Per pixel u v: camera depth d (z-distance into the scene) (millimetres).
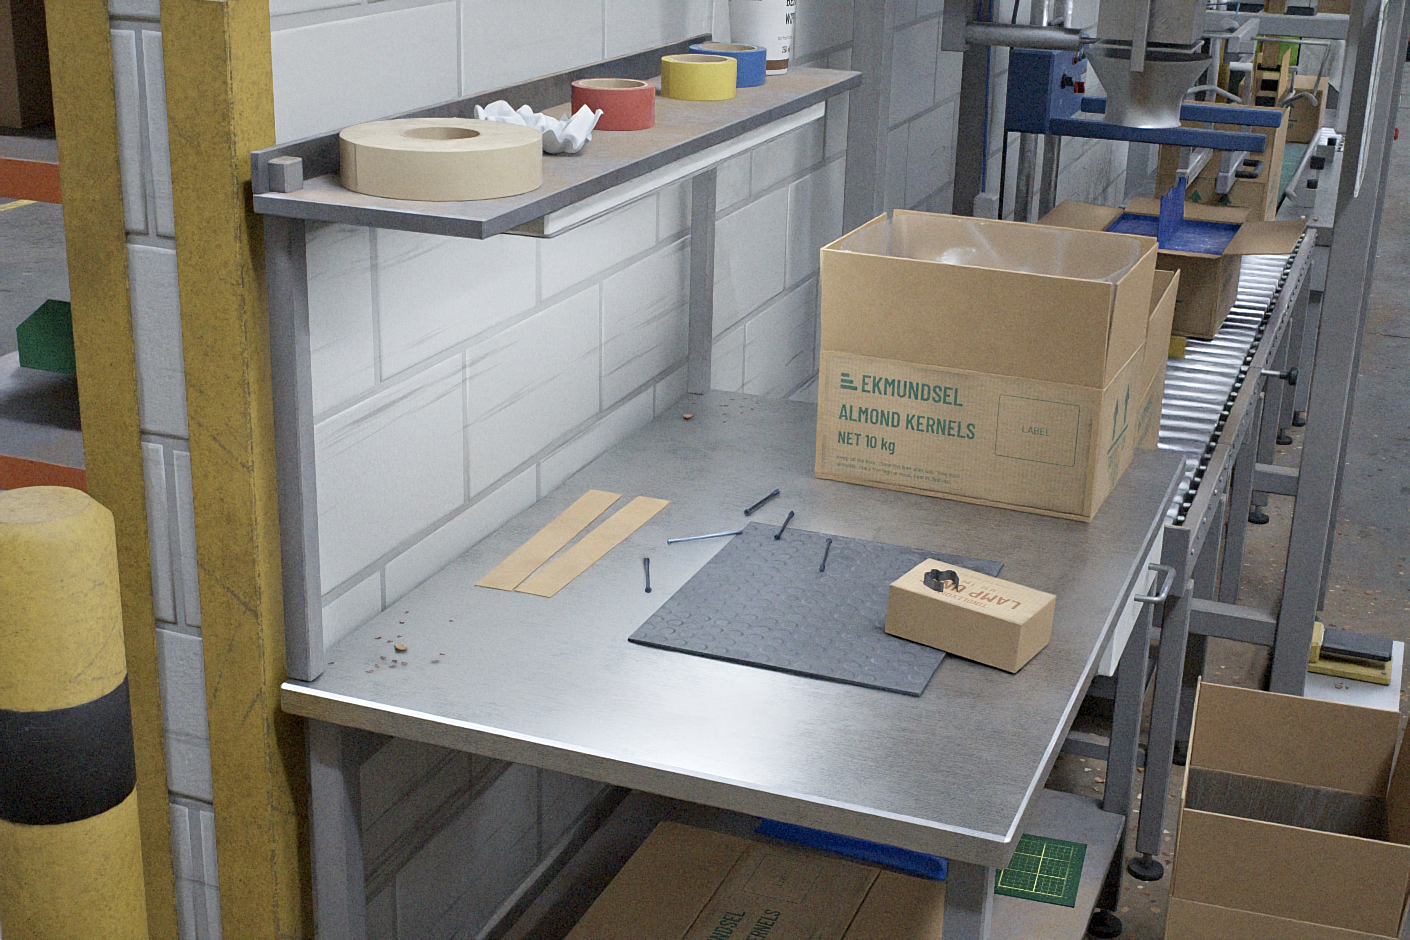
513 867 2667
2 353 5909
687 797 1822
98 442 1952
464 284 2273
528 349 2468
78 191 1865
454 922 2507
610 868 2727
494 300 2355
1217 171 4932
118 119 1827
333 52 1931
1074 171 6152
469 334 2304
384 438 2145
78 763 1772
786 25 2685
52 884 1803
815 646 2081
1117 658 2410
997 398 2483
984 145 4082
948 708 1955
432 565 2301
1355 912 2395
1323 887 2393
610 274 2691
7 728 1749
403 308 2142
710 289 2935
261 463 1907
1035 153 4657
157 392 1911
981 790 1792
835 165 3641
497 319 2370
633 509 2481
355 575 2132
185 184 1816
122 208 1853
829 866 2629
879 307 2505
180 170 1813
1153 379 3129
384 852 2292
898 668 2033
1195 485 3527
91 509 1749
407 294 2146
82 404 1945
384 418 2138
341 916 2059
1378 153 3018
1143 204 4513
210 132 1787
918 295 2476
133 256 1870
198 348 1869
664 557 2329
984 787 1798
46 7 1813
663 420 2851
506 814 2617
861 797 1773
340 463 2061
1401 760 2674
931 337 2492
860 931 2478
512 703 1939
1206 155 4768
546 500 2508
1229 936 2461
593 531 2402
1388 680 3688
